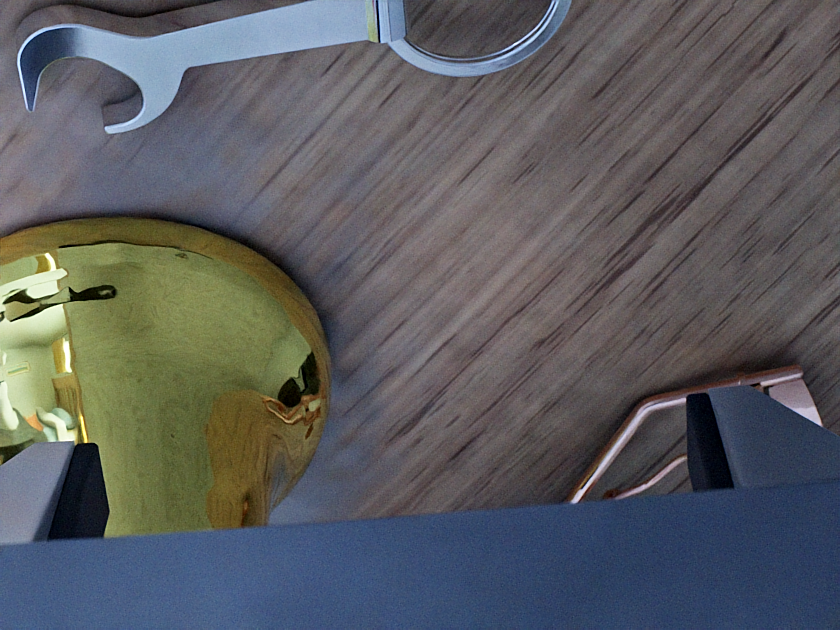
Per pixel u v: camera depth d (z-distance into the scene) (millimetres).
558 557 89
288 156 300
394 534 94
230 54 277
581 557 89
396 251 316
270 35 275
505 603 87
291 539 95
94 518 162
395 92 293
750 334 340
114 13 278
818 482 90
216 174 301
